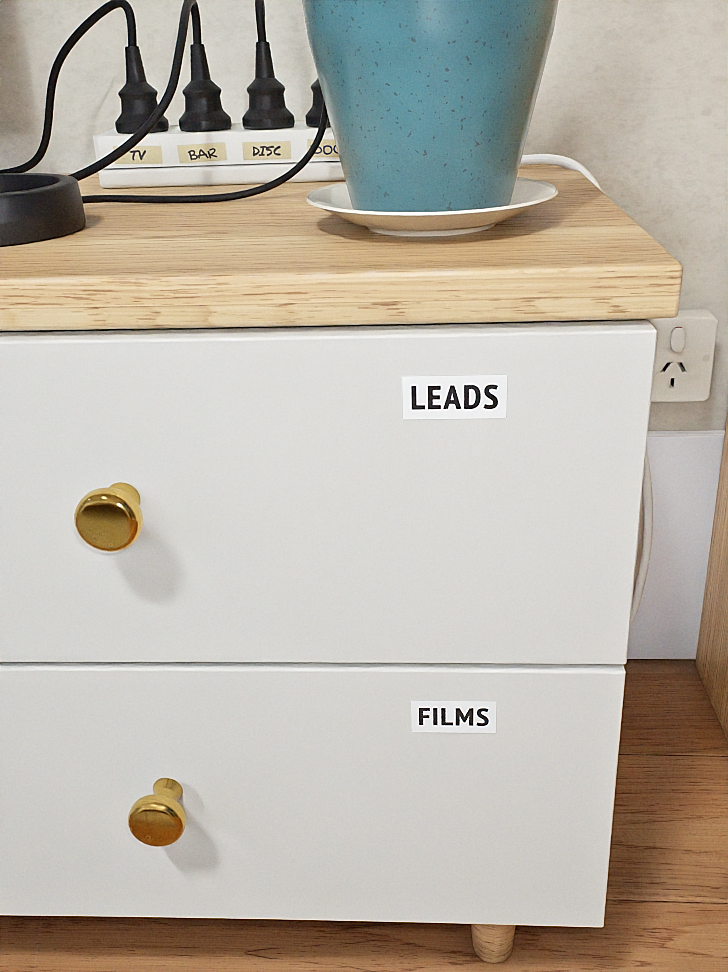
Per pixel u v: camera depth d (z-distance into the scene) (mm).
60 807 569
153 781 557
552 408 448
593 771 535
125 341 447
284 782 552
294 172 635
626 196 814
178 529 486
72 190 540
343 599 498
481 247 470
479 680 514
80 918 730
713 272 836
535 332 434
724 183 806
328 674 518
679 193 811
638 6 755
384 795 551
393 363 443
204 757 547
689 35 761
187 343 445
